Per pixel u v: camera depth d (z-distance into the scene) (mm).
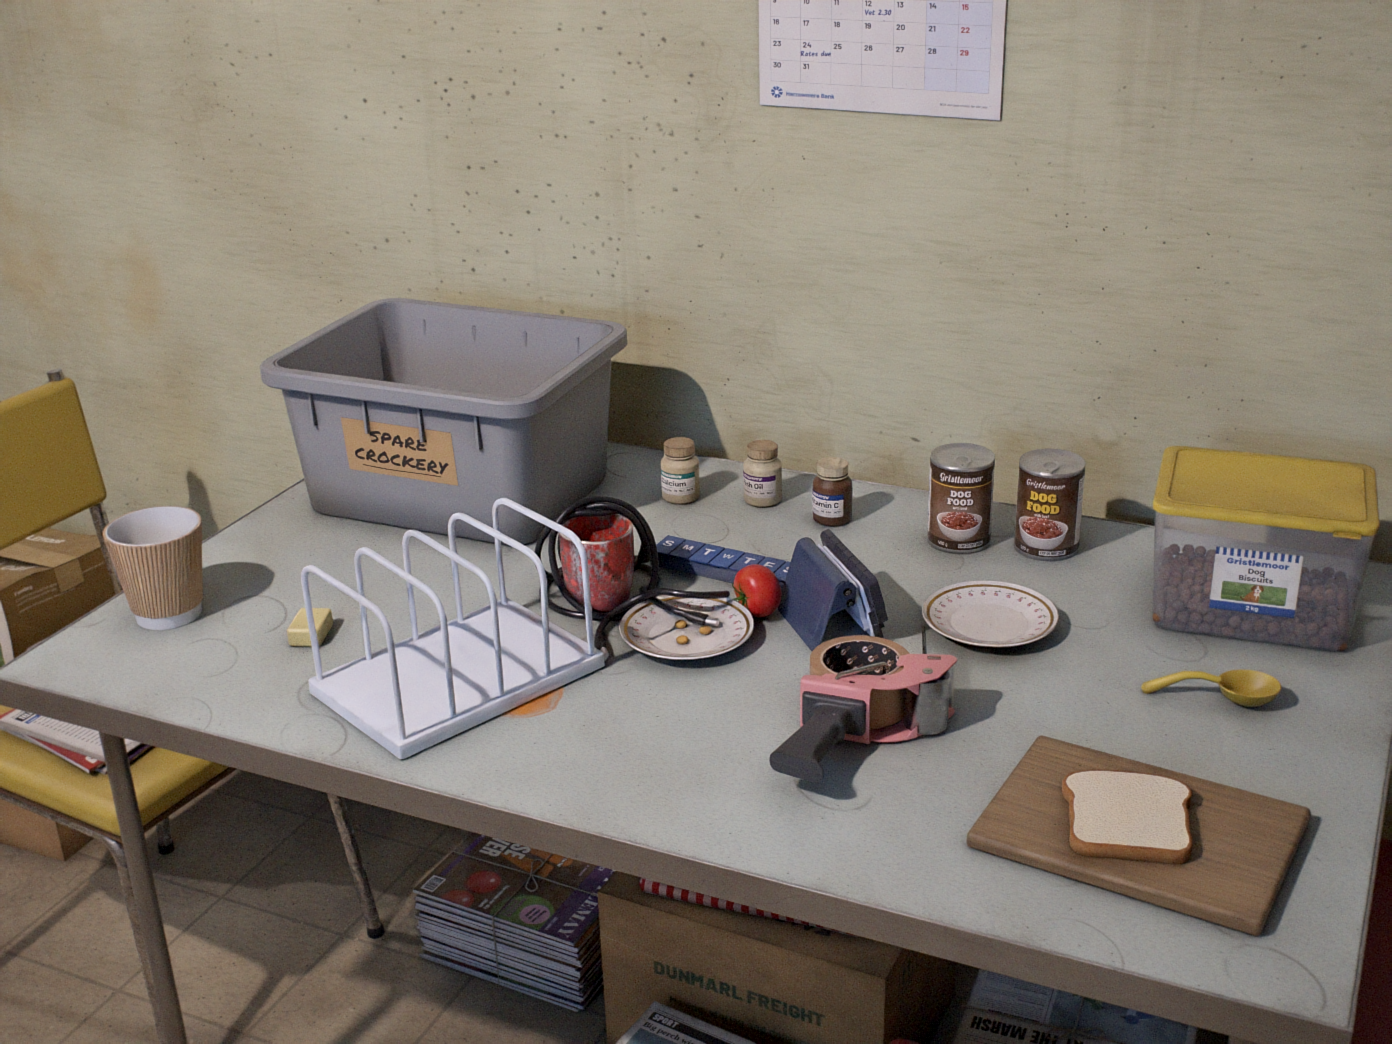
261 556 1981
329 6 2236
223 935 2509
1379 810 1464
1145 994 1284
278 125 2352
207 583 1921
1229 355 1916
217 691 1702
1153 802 1435
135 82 2429
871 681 1565
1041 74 1876
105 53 2431
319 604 1867
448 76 2203
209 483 2702
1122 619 1785
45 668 1754
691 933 2120
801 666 1715
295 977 2419
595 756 1575
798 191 2059
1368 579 1852
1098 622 1781
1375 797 1481
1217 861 1379
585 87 2124
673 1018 2130
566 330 2123
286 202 2402
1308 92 1766
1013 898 1368
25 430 2272
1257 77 1782
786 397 2185
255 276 2483
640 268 2198
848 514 2011
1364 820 1451
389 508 2028
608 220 2189
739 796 1509
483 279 2311
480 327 2172
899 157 1986
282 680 1718
